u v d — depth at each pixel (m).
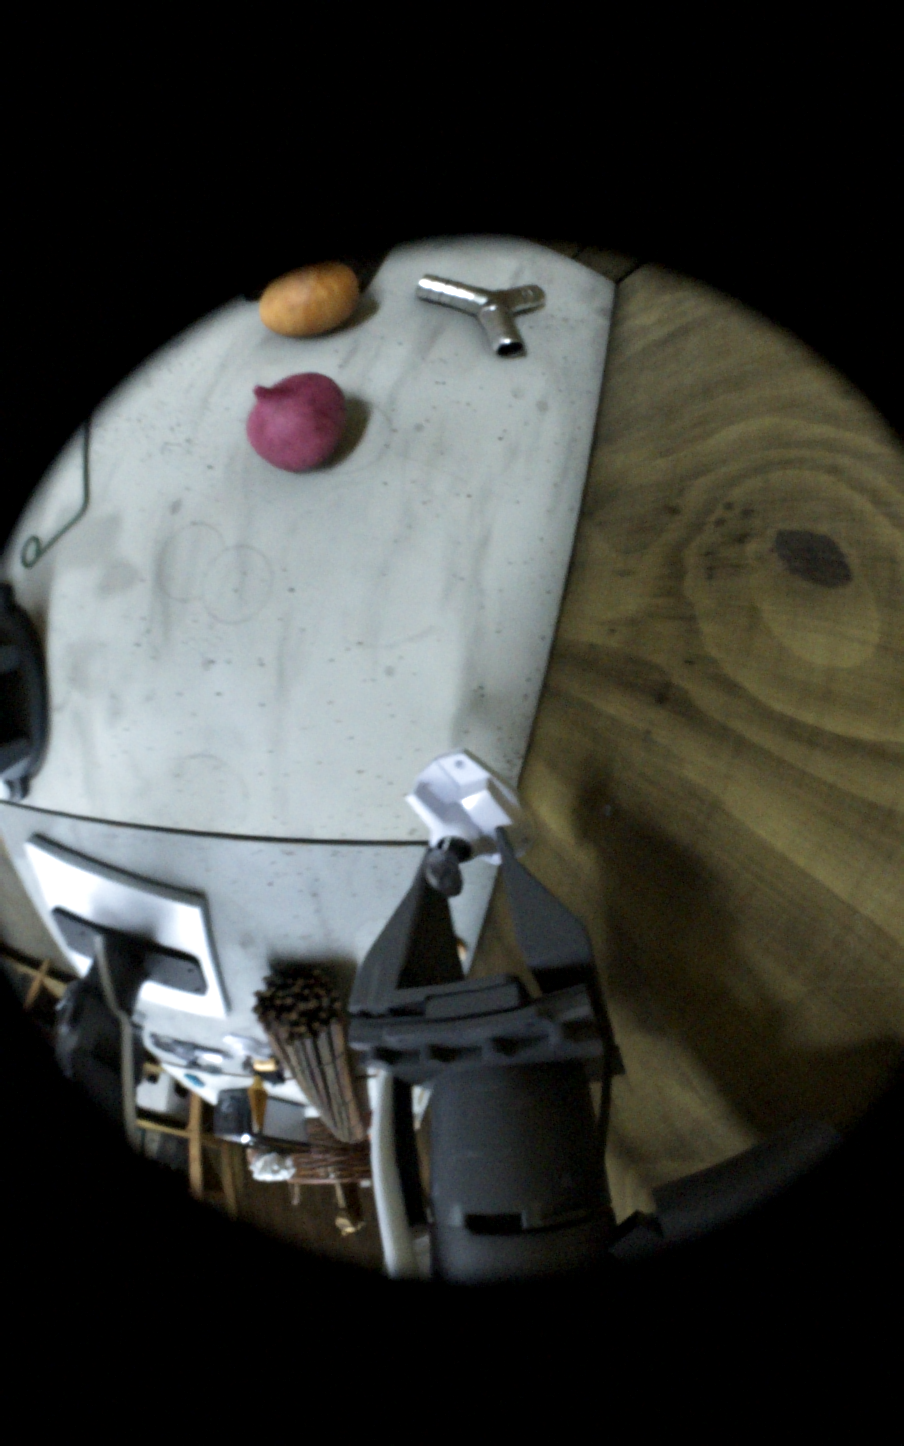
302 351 0.089
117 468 0.072
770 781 0.101
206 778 0.190
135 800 0.168
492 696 0.249
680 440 0.118
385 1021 0.085
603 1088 0.060
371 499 0.165
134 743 0.156
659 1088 0.110
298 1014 0.230
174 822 0.188
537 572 0.223
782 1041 0.067
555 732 0.246
